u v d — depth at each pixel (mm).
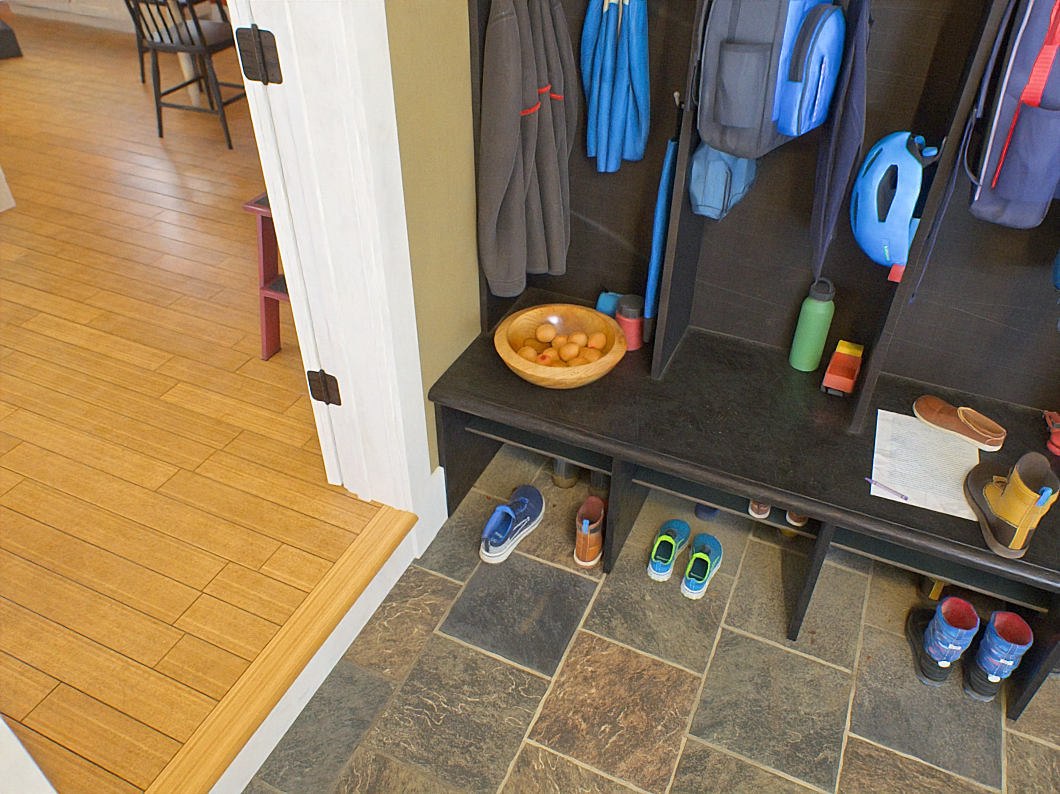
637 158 1904
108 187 3479
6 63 4804
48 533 1947
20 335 2600
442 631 1945
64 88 4472
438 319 1895
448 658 1887
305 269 1674
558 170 1897
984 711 1795
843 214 1831
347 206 1520
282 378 2433
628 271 2153
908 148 1445
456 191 1810
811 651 1910
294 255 1652
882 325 1730
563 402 1907
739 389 1951
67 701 1606
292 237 1629
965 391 1949
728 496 1955
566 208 2010
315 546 1920
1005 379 1891
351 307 1672
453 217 1829
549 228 1961
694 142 1652
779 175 1841
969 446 1795
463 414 2124
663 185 1740
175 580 1842
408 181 1615
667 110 1865
